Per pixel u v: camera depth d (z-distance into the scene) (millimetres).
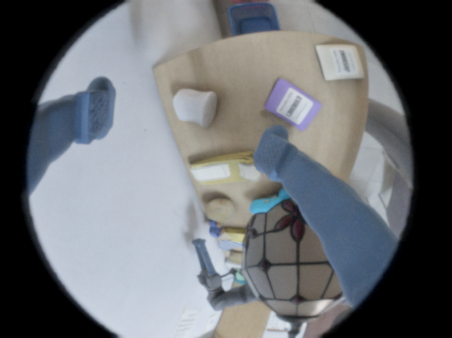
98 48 125
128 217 260
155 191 342
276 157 74
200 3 377
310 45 141
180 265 438
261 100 243
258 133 289
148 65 265
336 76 149
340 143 225
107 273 180
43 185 88
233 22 522
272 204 326
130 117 253
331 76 154
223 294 353
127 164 259
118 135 232
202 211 599
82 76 124
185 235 475
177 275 416
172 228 407
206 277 362
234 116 284
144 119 291
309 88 193
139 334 166
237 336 724
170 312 341
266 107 243
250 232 150
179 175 439
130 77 228
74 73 105
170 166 396
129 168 265
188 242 494
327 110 201
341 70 134
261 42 171
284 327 1057
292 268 86
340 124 203
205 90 267
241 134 305
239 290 348
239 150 333
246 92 243
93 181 186
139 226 288
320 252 80
